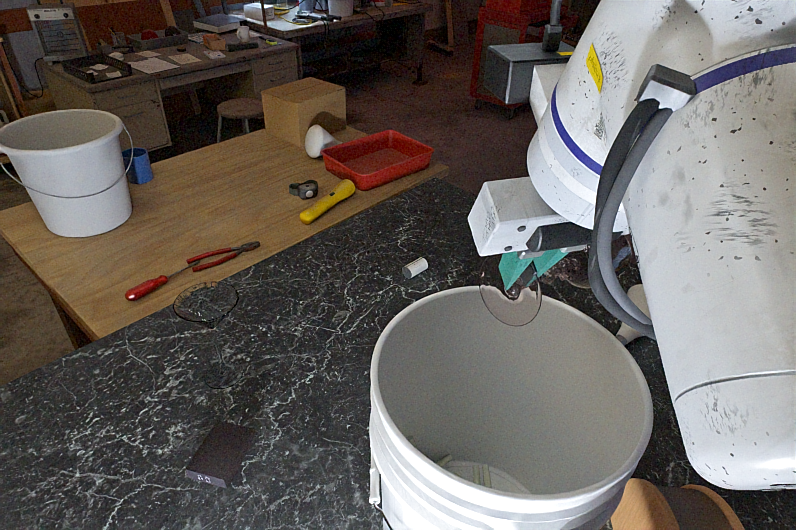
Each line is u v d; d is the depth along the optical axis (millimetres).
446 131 4455
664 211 199
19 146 1419
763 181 172
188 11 4409
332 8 4515
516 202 364
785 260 161
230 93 4018
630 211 224
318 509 822
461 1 6711
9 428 921
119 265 1368
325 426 948
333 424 952
